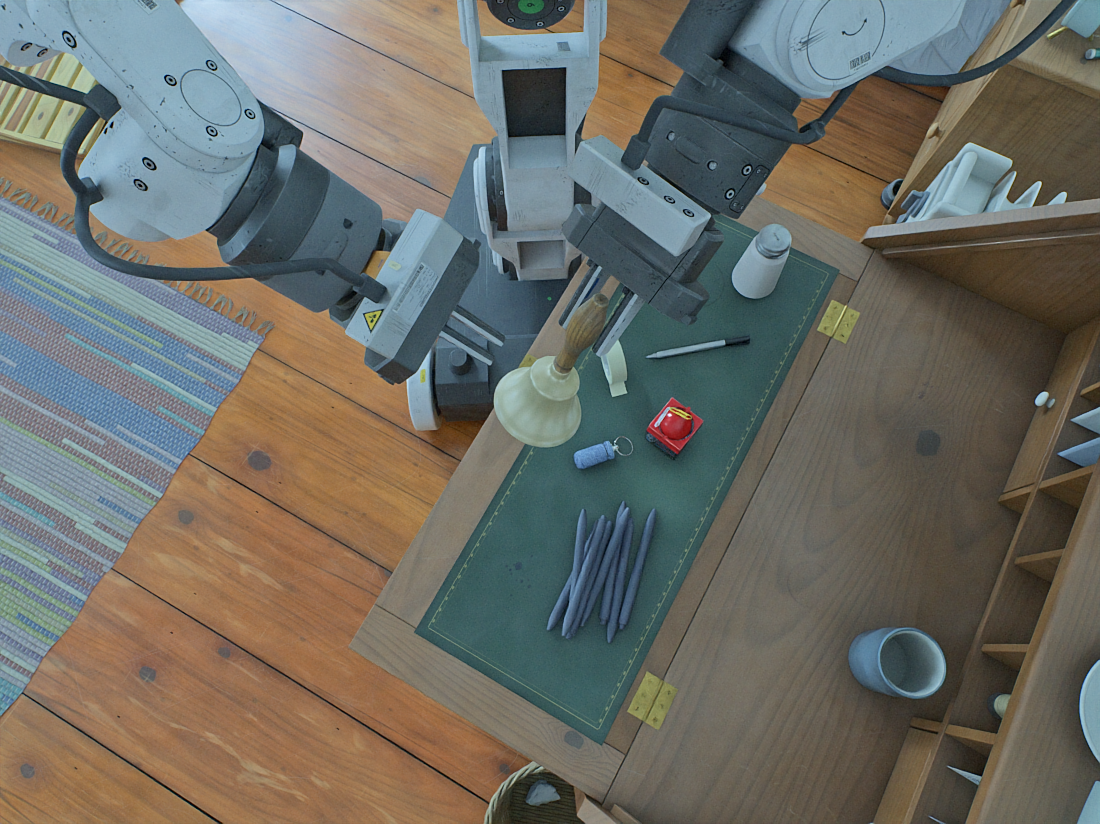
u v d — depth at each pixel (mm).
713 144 486
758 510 895
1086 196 1420
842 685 839
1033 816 549
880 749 820
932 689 758
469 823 1487
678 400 935
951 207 1170
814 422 926
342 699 1554
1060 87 1266
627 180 459
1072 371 887
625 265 543
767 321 964
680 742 823
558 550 883
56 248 1851
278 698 1556
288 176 460
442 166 1917
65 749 1533
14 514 1664
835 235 1000
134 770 1520
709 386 940
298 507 1669
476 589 871
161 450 1703
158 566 1634
